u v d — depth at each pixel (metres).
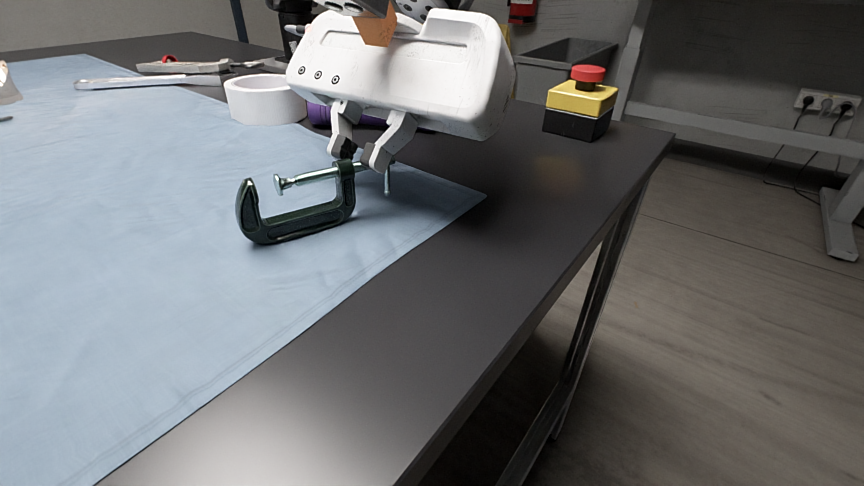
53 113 0.573
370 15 0.278
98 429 0.197
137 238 0.328
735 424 0.998
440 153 0.481
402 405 0.211
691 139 2.229
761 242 1.650
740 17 1.894
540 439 0.736
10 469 0.181
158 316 0.258
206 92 0.674
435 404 0.211
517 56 1.856
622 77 1.924
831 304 1.356
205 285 0.283
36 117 0.559
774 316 1.306
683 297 1.373
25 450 0.188
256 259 0.308
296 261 0.306
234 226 0.344
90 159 0.450
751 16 1.871
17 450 0.188
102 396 0.211
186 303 0.268
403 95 0.300
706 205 1.894
